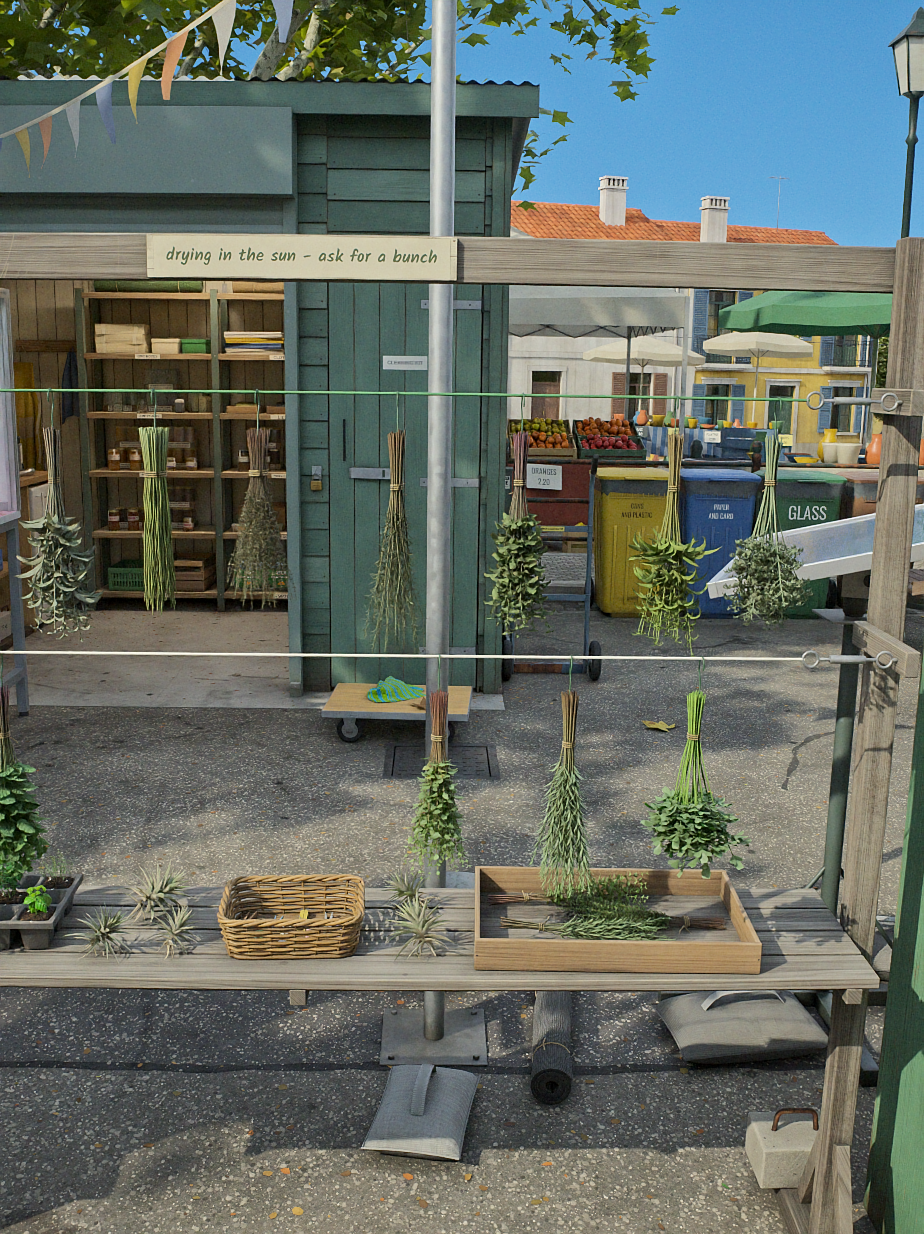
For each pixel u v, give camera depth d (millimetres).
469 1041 2701
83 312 7151
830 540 2694
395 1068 2507
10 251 1669
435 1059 2627
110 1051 2643
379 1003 2873
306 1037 2718
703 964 1726
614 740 4997
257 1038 2709
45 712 5280
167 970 1719
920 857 1944
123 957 1754
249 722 5180
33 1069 2565
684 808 1642
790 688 5877
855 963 1765
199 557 7824
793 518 7405
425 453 5460
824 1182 1959
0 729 1619
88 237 1668
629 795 4340
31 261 1673
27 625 6861
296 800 4241
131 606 7669
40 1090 2489
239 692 5645
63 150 4960
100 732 5001
